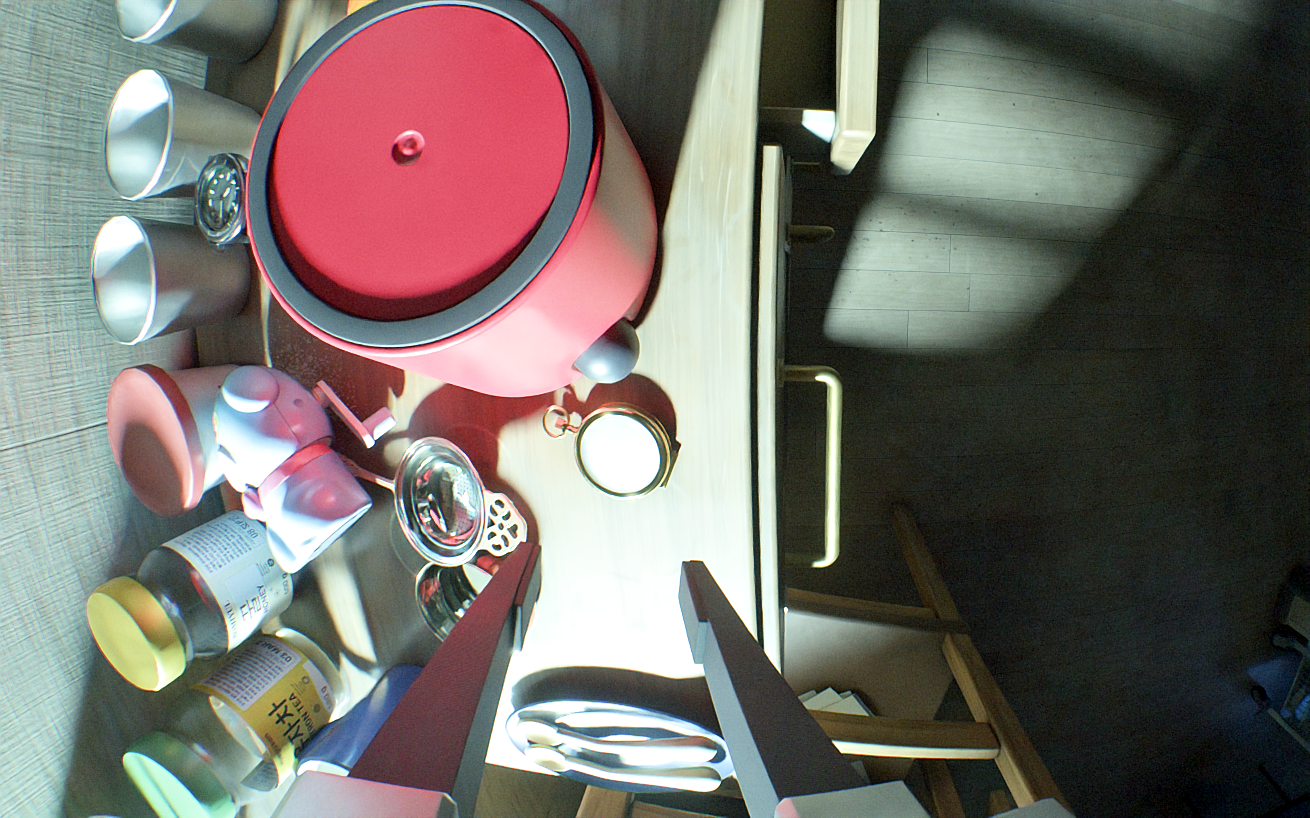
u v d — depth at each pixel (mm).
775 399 273
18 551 96
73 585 118
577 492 252
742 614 268
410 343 121
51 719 91
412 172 125
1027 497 1150
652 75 239
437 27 129
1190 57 1109
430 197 127
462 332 127
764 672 85
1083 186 1102
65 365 129
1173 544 1217
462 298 128
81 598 120
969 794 1232
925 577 823
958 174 1068
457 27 132
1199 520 1221
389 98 124
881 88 1036
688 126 244
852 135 266
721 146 247
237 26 177
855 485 1100
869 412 1090
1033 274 1105
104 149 133
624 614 261
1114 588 1207
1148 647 1246
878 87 1035
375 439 218
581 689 262
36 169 110
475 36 133
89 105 132
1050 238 1103
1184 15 1098
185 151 153
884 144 1046
